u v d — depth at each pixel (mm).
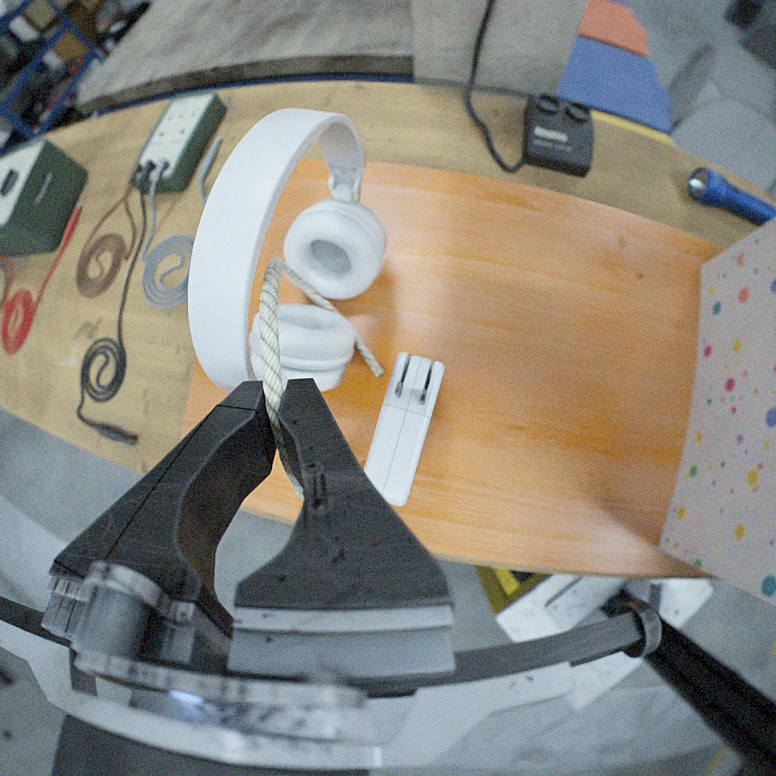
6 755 536
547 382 268
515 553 254
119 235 330
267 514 278
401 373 191
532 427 265
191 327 135
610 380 263
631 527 246
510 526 257
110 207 338
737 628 843
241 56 354
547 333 272
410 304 285
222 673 53
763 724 137
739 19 1107
